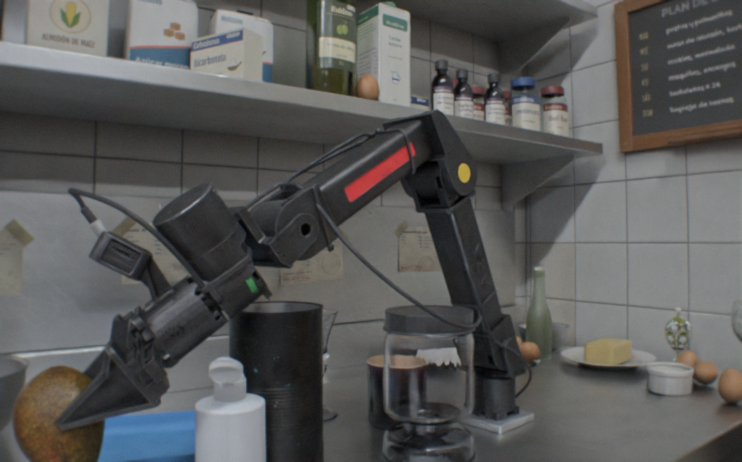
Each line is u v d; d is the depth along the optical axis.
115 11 0.930
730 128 1.044
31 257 0.843
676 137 1.137
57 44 0.740
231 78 0.767
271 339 0.538
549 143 1.181
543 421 0.801
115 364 0.425
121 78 0.680
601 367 1.102
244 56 0.804
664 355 1.208
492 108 1.160
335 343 1.148
